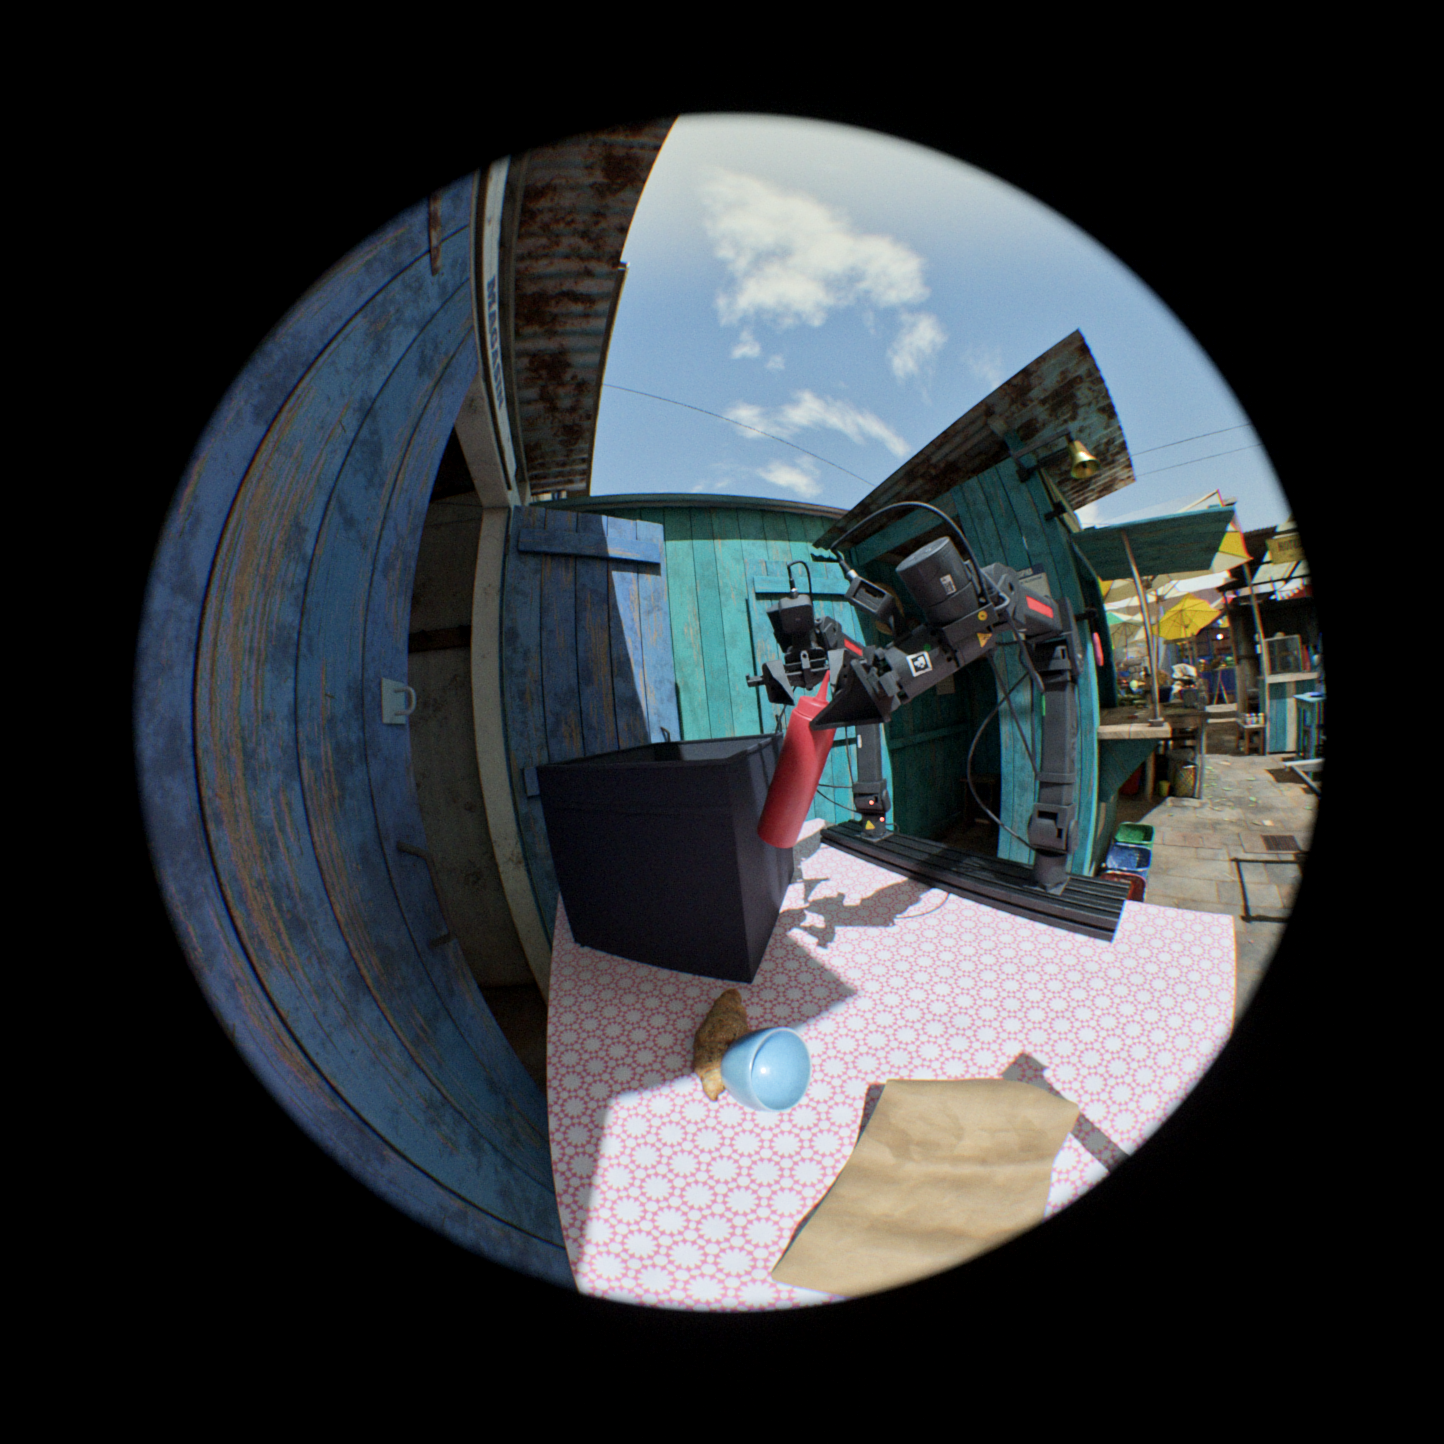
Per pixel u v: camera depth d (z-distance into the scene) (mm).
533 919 941
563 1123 150
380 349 106
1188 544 453
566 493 5248
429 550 1041
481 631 938
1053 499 843
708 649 1744
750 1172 113
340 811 196
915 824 2141
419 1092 112
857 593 311
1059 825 336
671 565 1688
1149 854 823
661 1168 116
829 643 558
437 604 1067
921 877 573
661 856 426
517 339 540
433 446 339
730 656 1789
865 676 277
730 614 1802
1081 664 347
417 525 359
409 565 357
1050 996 200
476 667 930
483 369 411
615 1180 96
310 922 108
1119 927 224
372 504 229
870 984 346
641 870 437
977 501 1117
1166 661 4954
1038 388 611
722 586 1793
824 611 1816
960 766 2396
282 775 121
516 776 949
